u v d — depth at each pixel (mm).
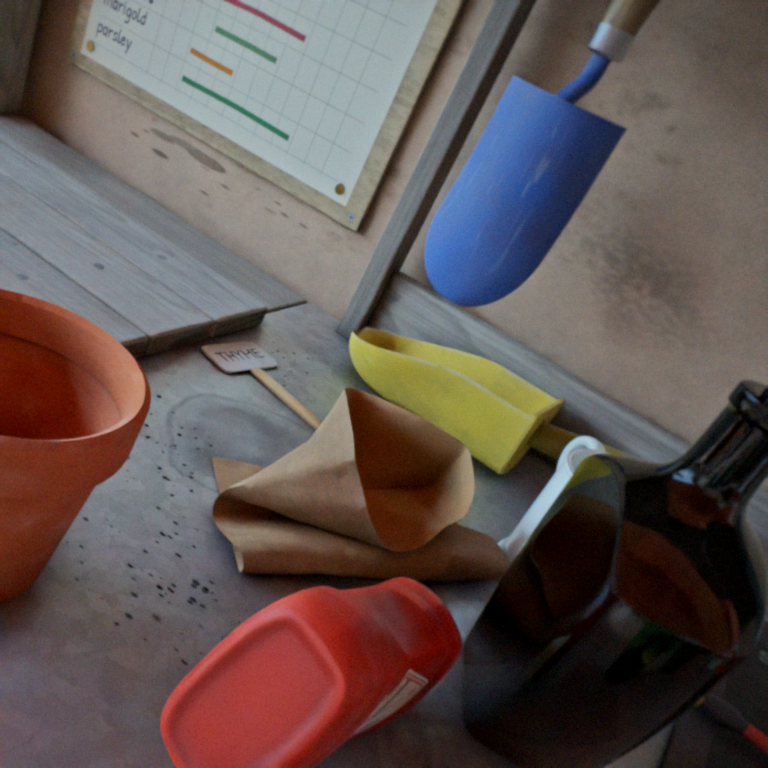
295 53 757
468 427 629
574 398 674
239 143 818
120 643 386
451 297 620
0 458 296
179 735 290
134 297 635
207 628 413
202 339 655
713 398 647
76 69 922
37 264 622
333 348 738
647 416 679
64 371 390
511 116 565
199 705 286
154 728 355
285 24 755
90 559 423
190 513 481
